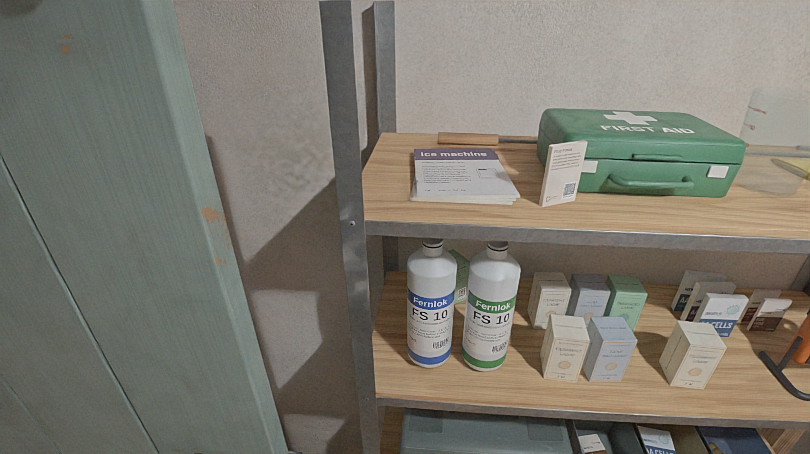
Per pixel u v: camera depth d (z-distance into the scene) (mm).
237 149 958
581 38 772
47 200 251
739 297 809
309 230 1054
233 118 920
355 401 1391
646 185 562
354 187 535
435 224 554
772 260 971
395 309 948
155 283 278
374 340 862
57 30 197
